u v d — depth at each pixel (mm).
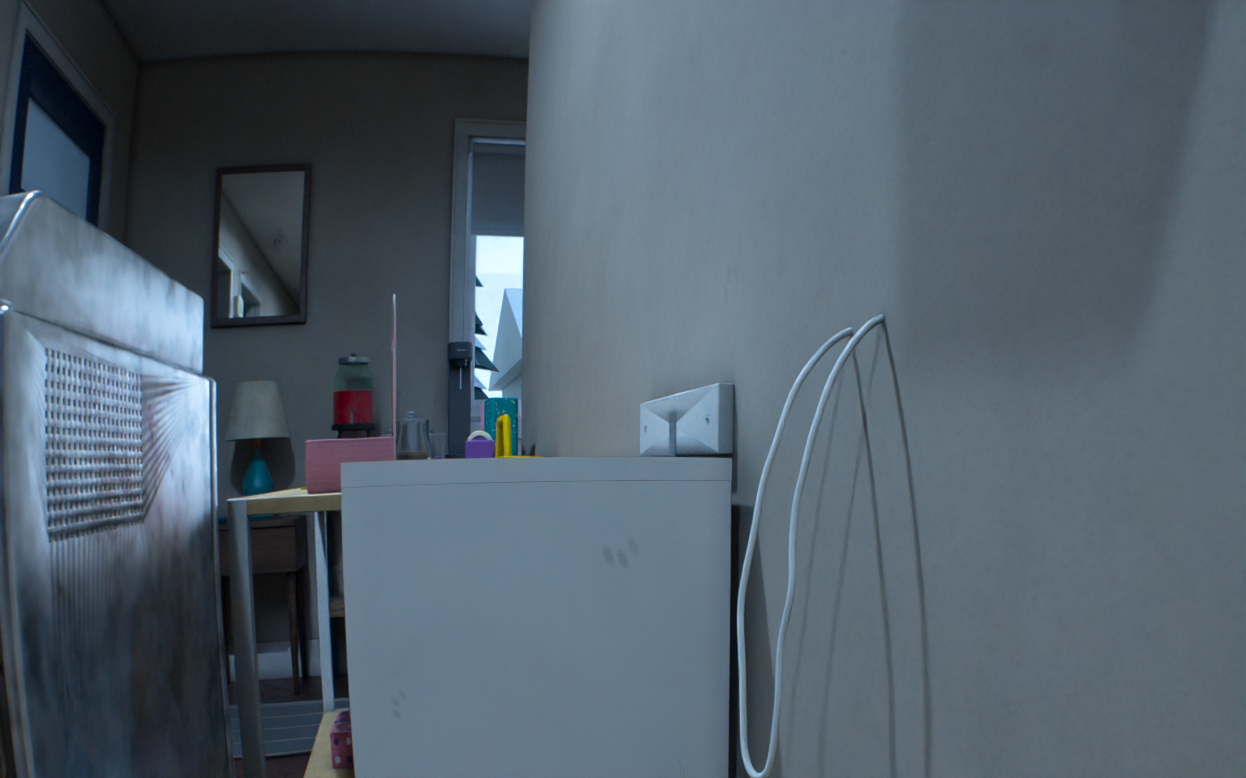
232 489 3463
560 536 768
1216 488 332
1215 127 308
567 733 795
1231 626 328
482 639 754
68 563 581
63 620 571
